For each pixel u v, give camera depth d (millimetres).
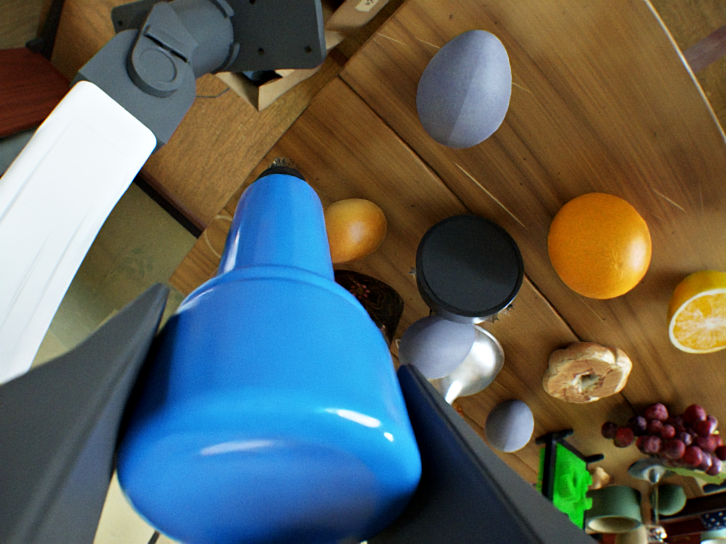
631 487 564
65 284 175
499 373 477
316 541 66
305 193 132
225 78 776
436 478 64
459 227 337
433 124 256
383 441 52
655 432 393
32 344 155
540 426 523
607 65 240
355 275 438
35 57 1089
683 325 296
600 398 451
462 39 232
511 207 336
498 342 440
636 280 261
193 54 260
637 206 295
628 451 504
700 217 280
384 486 58
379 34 279
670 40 214
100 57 195
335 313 66
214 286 72
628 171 281
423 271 324
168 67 224
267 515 63
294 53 296
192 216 1537
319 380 51
